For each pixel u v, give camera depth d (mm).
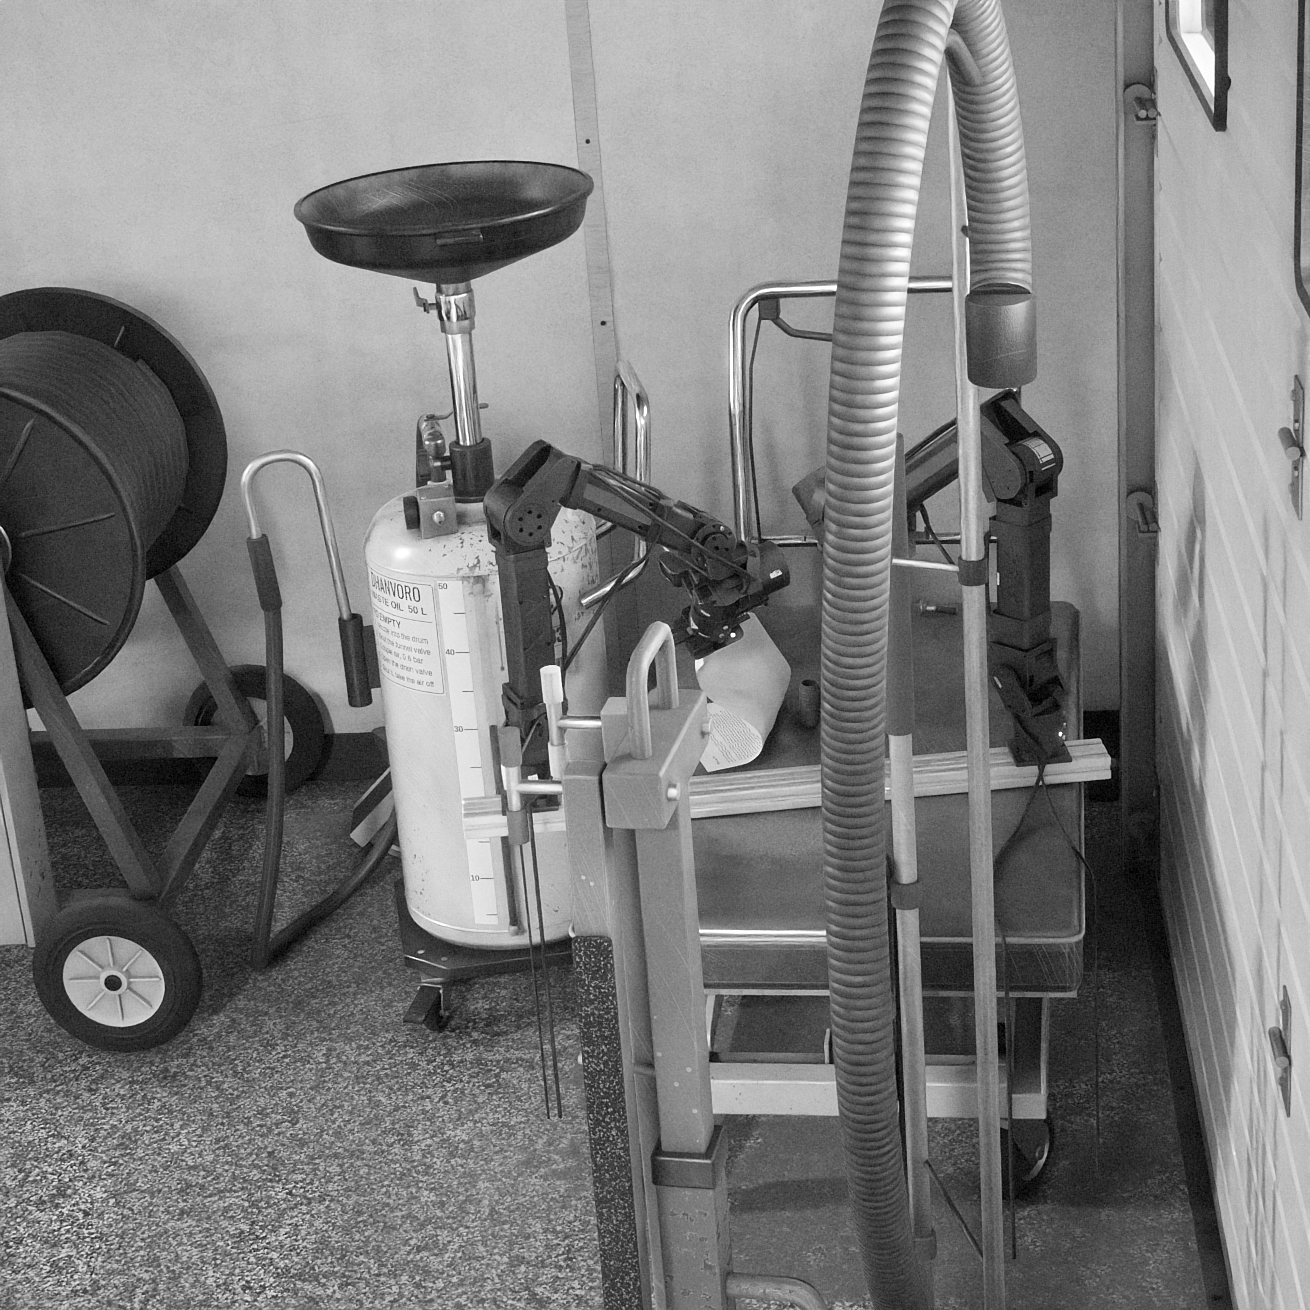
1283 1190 2596
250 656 4671
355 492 4534
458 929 3861
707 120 4233
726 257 4315
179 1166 3608
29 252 4427
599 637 3804
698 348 4378
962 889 3060
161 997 3852
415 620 3688
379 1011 3959
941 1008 3843
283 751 3853
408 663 3727
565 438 4460
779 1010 3873
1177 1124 3517
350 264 3505
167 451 4211
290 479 4536
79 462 3832
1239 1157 3010
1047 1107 3580
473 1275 3325
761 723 3444
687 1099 1857
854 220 1957
